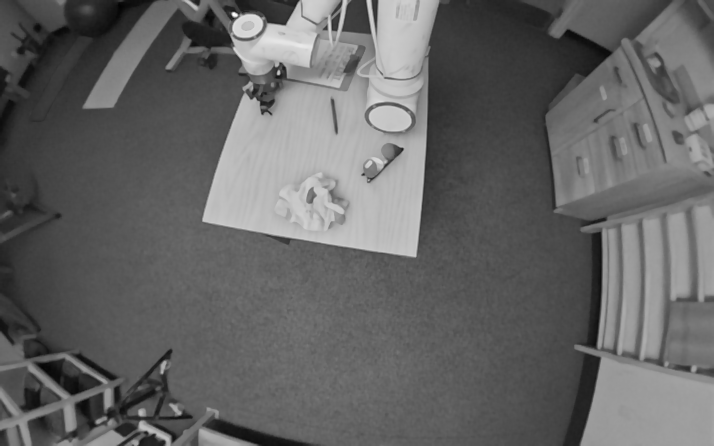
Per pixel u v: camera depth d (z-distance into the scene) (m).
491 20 1.819
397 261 1.356
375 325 1.283
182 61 1.704
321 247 1.372
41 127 1.641
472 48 1.713
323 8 0.413
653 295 0.822
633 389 0.763
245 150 0.671
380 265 1.352
